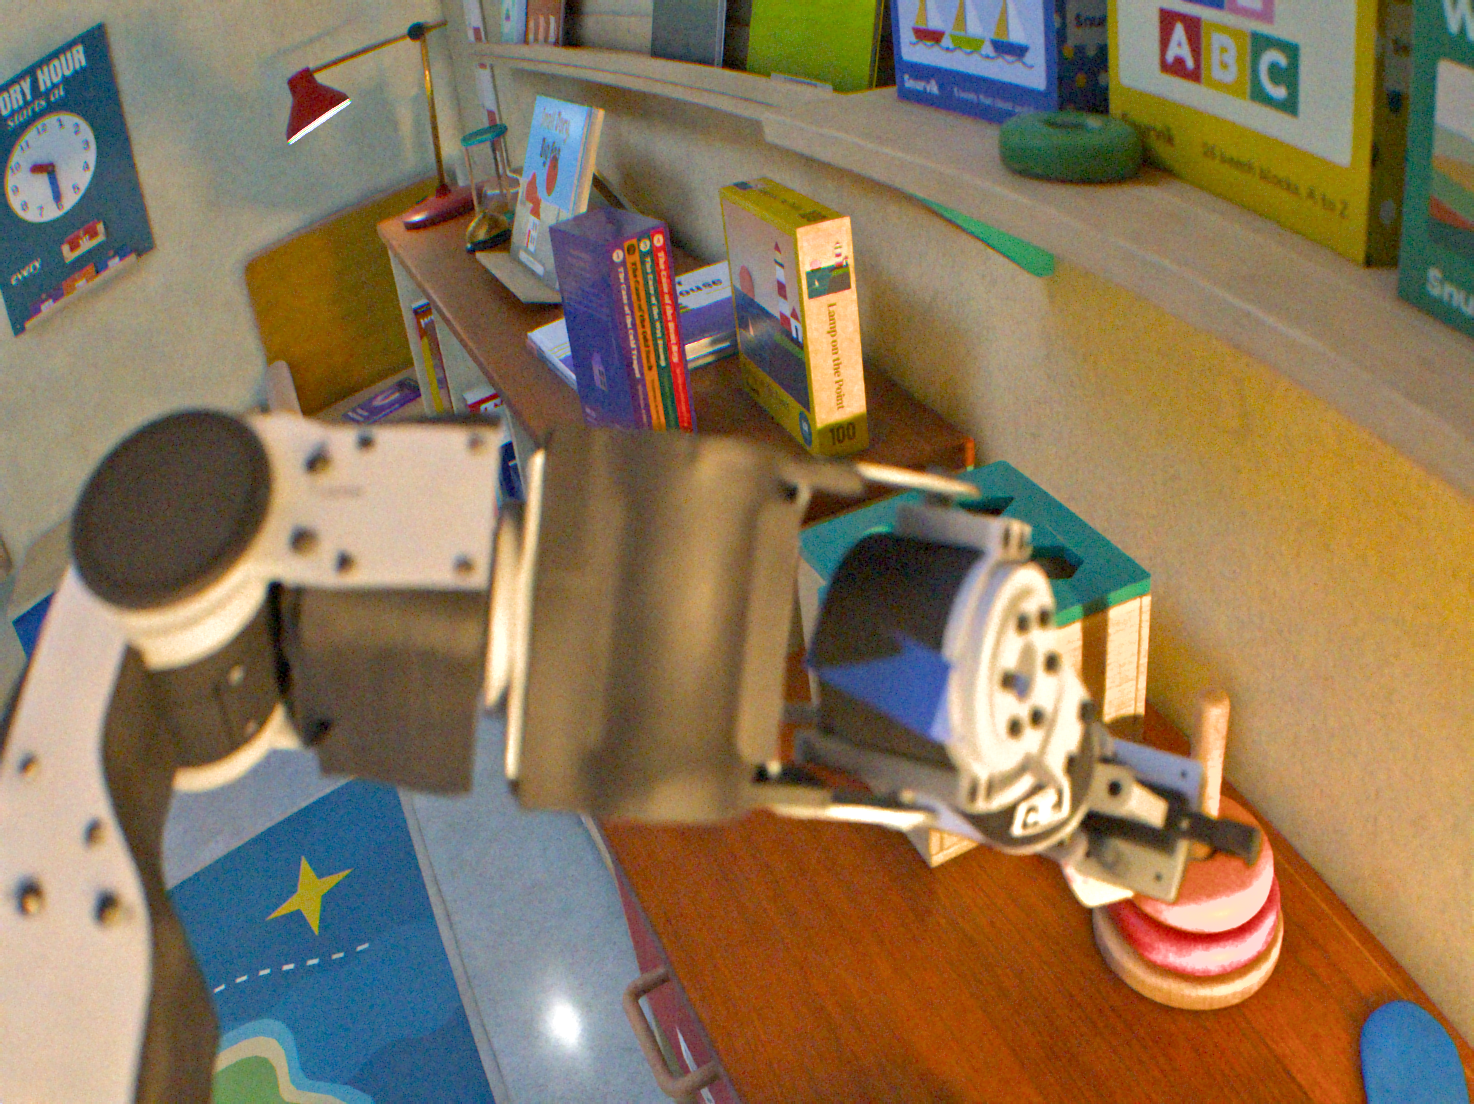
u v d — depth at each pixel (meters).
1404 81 0.372
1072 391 0.875
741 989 0.801
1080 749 0.403
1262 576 0.769
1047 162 0.500
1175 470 0.805
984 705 0.320
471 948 2.026
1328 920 0.792
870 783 0.893
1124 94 0.514
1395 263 0.437
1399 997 0.750
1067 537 0.813
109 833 0.227
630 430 0.274
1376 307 0.402
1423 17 0.314
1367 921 0.810
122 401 2.424
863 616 0.324
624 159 1.551
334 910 2.121
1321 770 0.796
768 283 0.948
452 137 2.481
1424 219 0.374
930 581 0.317
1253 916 0.741
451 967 2.000
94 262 2.128
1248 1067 0.730
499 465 1.647
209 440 0.244
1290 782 0.835
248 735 0.298
